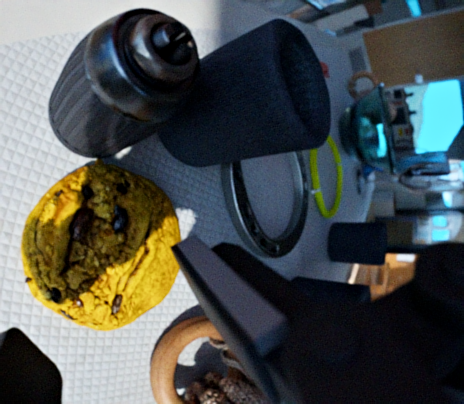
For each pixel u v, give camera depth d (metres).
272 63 0.074
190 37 0.056
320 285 0.211
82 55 0.051
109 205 0.088
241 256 0.050
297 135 0.087
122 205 0.094
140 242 0.098
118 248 0.091
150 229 0.107
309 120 0.113
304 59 0.106
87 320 0.084
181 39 0.056
